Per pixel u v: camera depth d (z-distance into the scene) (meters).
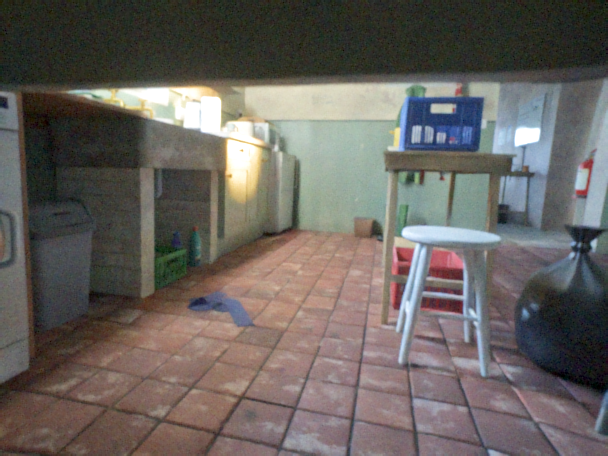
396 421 0.961
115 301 1.740
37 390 1.038
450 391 1.106
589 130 4.742
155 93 2.757
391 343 1.415
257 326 1.527
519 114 6.086
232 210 2.745
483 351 1.194
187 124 2.658
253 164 3.088
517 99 6.271
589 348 1.132
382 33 0.185
